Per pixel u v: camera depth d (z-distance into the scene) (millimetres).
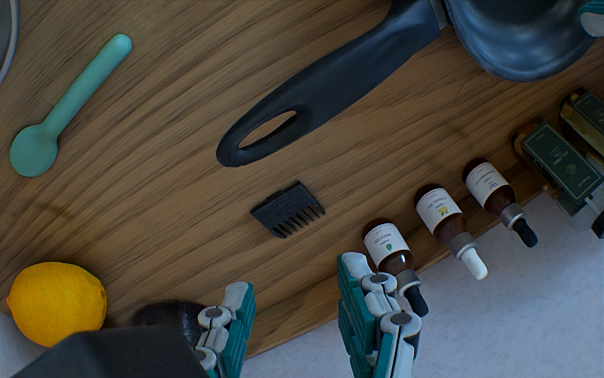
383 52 194
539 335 278
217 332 149
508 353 284
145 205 270
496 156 359
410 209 369
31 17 157
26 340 315
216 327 152
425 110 290
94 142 223
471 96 294
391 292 153
